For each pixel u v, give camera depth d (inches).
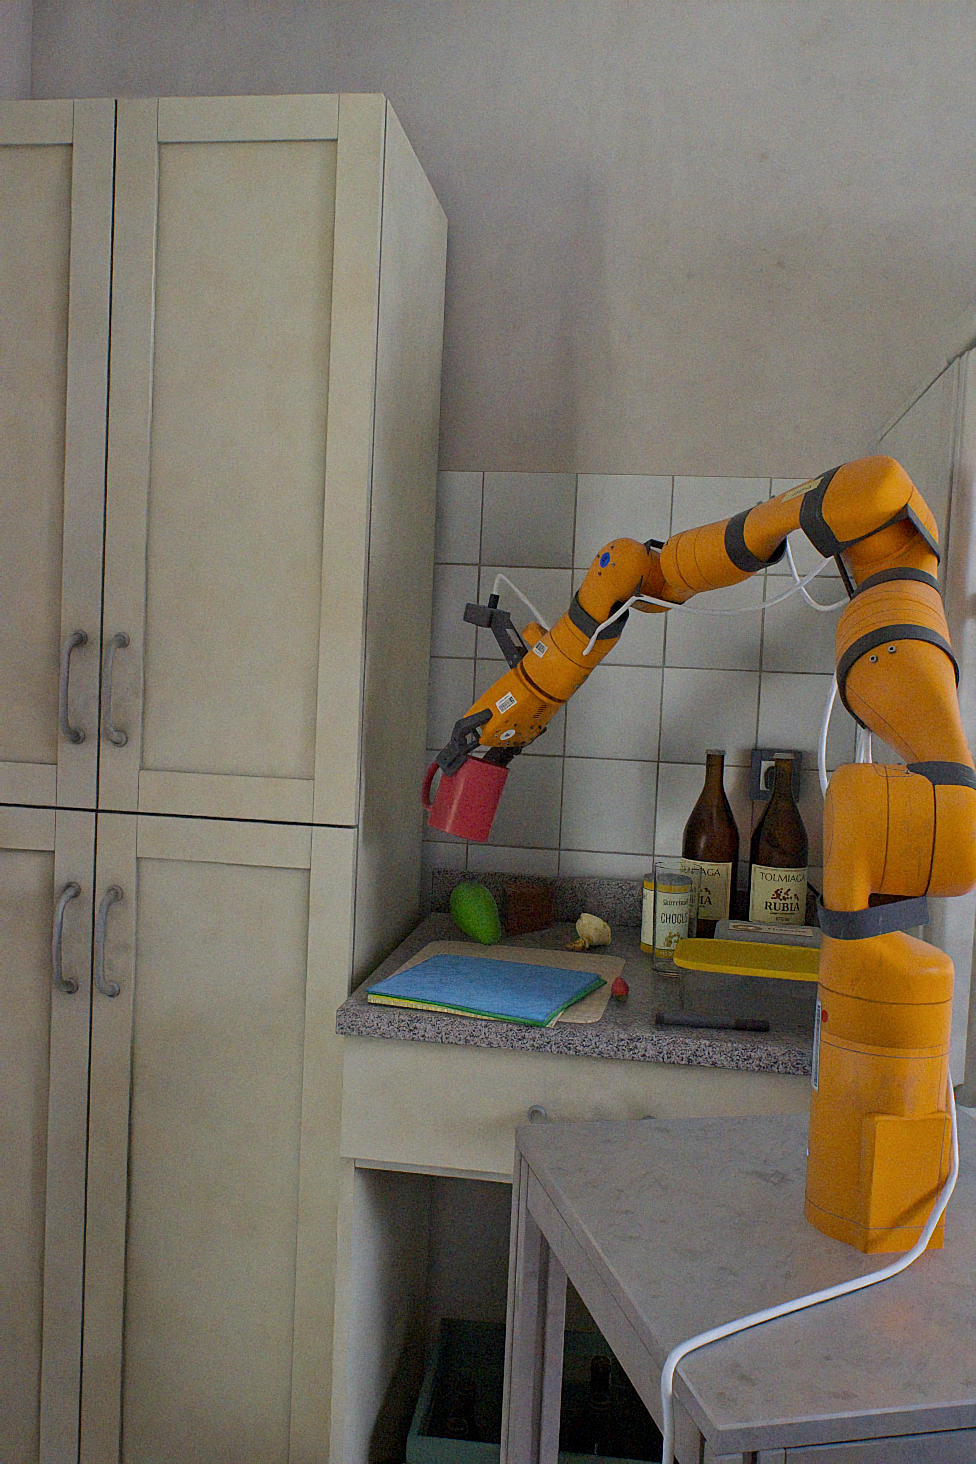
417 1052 57.19
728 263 76.04
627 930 76.43
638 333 77.02
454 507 79.11
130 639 63.62
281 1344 64.57
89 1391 65.92
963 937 50.93
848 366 75.31
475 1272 80.05
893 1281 32.07
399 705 71.03
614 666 78.13
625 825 78.48
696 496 76.90
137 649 63.59
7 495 64.56
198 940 64.19
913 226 74.39
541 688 58.56
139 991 64.79
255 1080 64.10
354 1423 61.48
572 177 77.15
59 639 64.52
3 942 65.77
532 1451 41.25
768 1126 42.63
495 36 77.43
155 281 62.86
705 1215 35.46
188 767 63.83
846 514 45.49
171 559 63.43
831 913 33.99
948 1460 26.96
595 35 76.55
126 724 63.87
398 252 65.09
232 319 62.38
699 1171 38.55
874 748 67.96
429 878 80.48
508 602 78.89
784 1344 28.84
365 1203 61.38
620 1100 55.93
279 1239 64.31
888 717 38.22
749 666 76.91
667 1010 58.99
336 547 61.84
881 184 74.54
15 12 79.69
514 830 79.52
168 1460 65.79
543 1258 40.91
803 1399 26.68
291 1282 64.33
